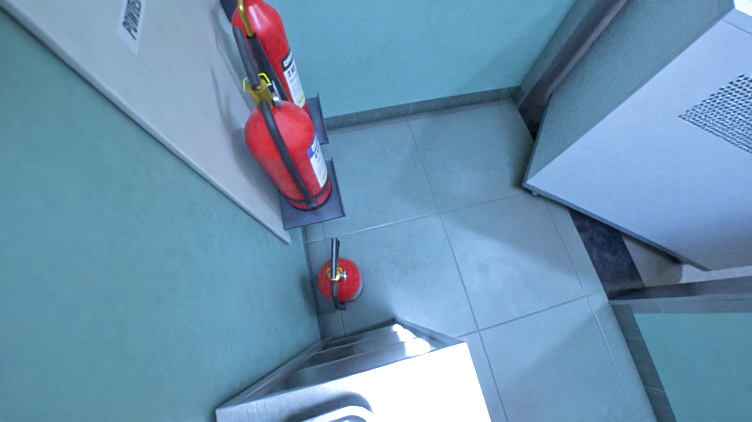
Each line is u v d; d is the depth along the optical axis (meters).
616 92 0.746
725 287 0.785
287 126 0.497
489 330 1.116
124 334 0.205
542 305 1.156
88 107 0.213
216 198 0.429
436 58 1.114
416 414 0.293
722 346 0.757
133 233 0.240
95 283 0.190
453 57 1.130
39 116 0.168
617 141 0.805
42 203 0.162
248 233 0.535
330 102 1.207
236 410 0.286
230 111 0.545
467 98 1.419
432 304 1.140
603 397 1.046
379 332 1.013
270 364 0.485
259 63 0.559
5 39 0.149
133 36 0.271
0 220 0.135
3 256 0.133
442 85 1.280
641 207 0.991
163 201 0.295
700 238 0.973
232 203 0.489
